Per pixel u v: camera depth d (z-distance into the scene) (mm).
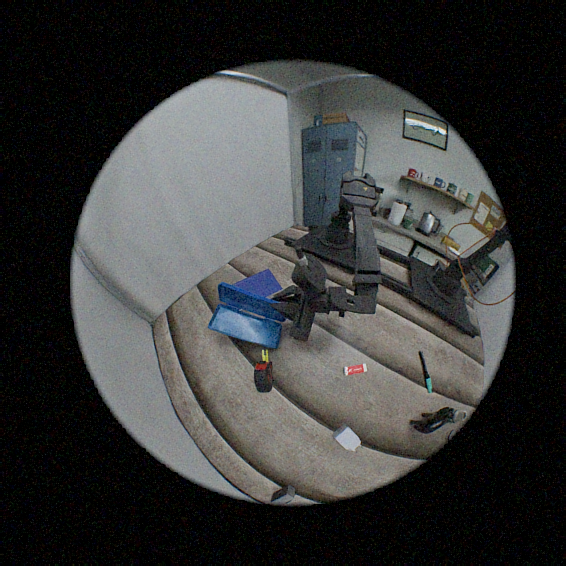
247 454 115
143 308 315
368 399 196
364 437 130
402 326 315
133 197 156
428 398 140
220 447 117
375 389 210
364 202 229
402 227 834
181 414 154
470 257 180
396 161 700
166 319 374
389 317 345
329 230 568
